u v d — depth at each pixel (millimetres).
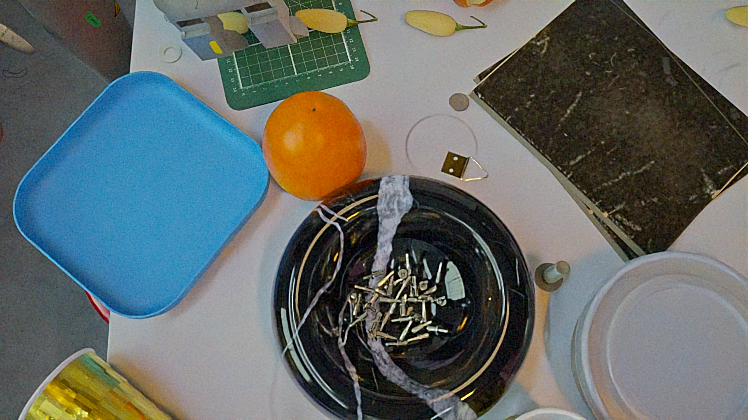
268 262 518
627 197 520
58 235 523
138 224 525
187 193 532
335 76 559
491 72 553
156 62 569
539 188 532
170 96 555
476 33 573
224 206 529
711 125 537
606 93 546
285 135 459
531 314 443
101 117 546
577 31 563
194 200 530
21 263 1275
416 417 420
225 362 496
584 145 533
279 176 483
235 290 512
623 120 539
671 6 579
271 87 557
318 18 550
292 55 565
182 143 544
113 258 518
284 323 439
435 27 556
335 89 559
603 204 519
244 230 525
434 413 420
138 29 578
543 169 537
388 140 546
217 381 492
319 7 579
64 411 419
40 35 1418
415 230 479
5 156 1339
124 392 445
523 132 537
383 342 475
